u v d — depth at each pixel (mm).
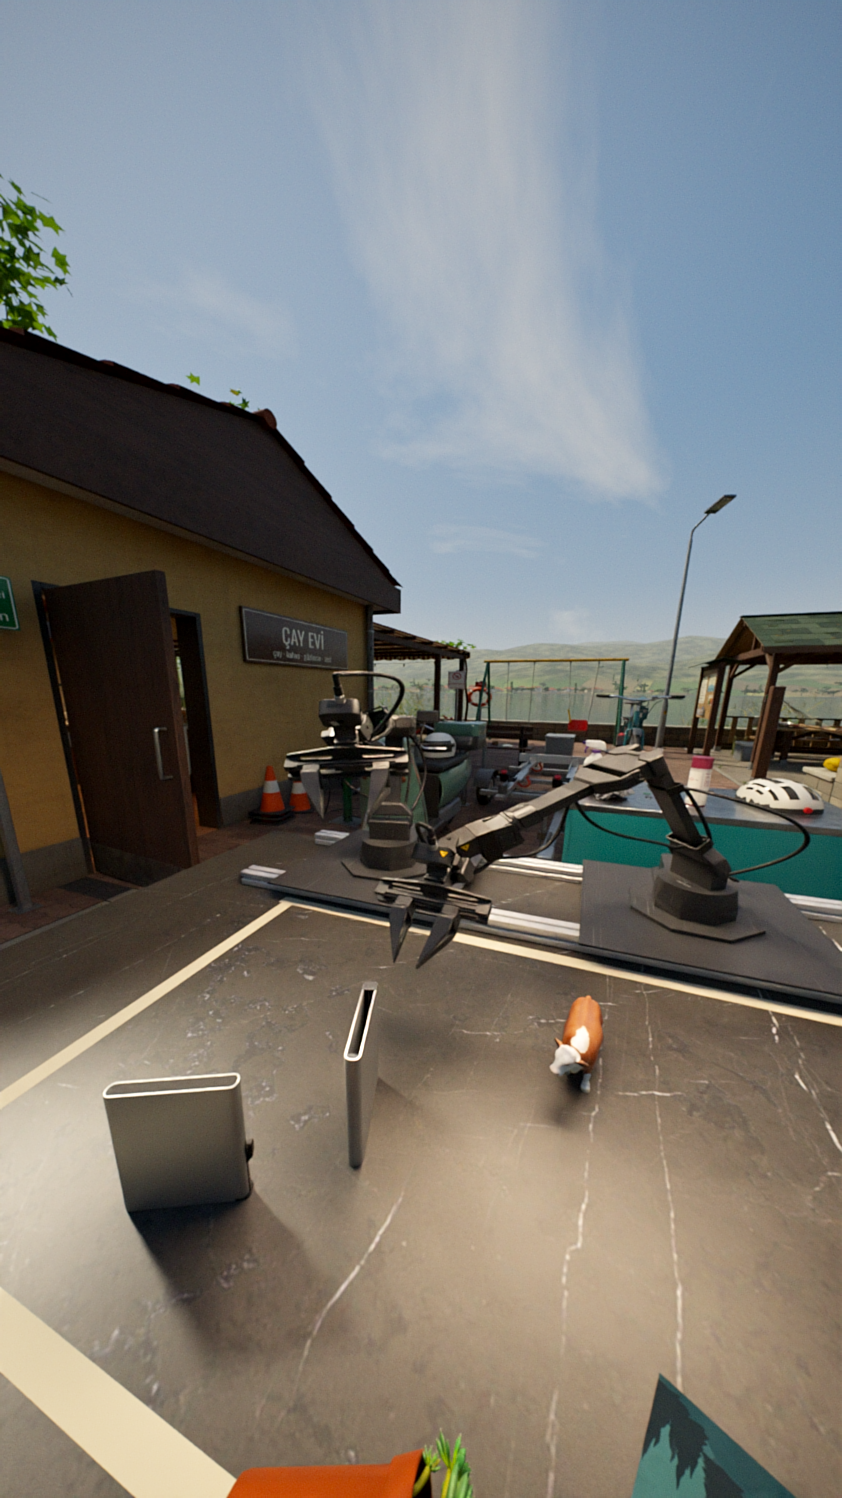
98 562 2387
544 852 2262
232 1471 241
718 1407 265
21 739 2154
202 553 2978
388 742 983
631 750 709
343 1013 584
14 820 2164
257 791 3708
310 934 772
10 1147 410
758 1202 372
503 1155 408
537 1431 256
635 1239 346
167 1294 312
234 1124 349
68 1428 255
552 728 9756
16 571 2065
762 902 836
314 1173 391
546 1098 465
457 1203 369
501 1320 301
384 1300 310
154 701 1967
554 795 672
